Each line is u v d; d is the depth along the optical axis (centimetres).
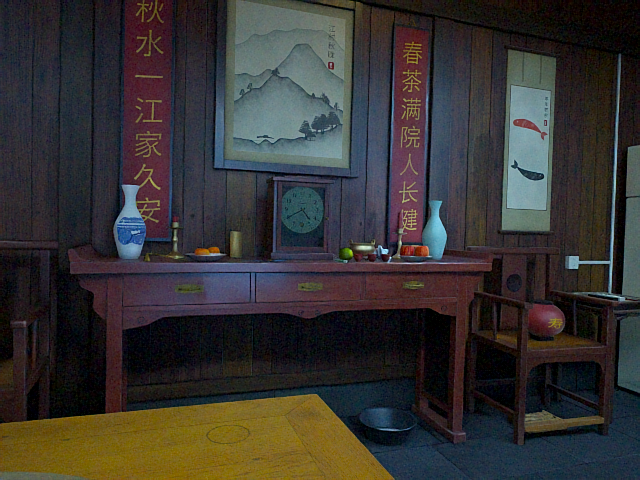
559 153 318.9
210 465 64.9
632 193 326.1
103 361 230.8
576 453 235.5
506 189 304.6
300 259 229.1
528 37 307.4
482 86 297.0
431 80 284.0
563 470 218.1
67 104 220.0
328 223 234.1
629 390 326.9
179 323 242.0
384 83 275.1
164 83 233.9
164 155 235.0
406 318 284.8
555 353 246.7
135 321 193.3
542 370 302.0
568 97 319.8
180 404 243.3
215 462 65.8
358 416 250.4
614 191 334.7
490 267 245.5
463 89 292.7
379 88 274.1
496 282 305.5
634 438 255.2
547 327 256.8
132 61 228.8
